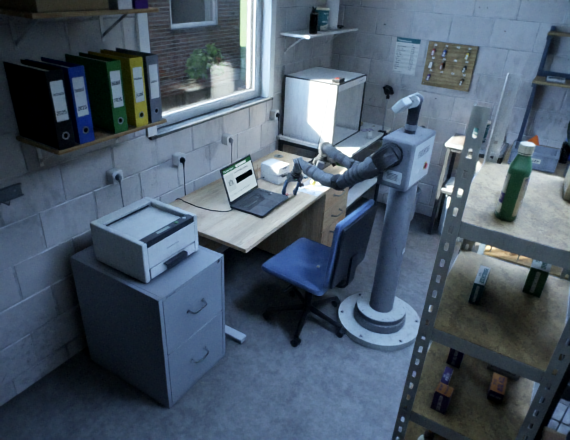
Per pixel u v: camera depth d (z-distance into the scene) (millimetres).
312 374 2659
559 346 1118
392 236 2694
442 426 1410
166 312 2142
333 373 2673
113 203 2621
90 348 2622
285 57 3717
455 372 1603
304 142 3806
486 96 3820
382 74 4205
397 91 4192
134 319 2240
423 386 1541
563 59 3447
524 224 1131
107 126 2134
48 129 1893
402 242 2717
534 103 3657
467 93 3888
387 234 2710
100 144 2429
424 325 1301
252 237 2556
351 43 4246
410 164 2378
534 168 3210
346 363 2747
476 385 1556
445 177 4263
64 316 2553
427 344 1320
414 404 1474
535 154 3172
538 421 1227
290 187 3171
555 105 3587
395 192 2578
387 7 3961
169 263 2216
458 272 1542
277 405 2458
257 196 2978
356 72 3953
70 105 1912
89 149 2380
